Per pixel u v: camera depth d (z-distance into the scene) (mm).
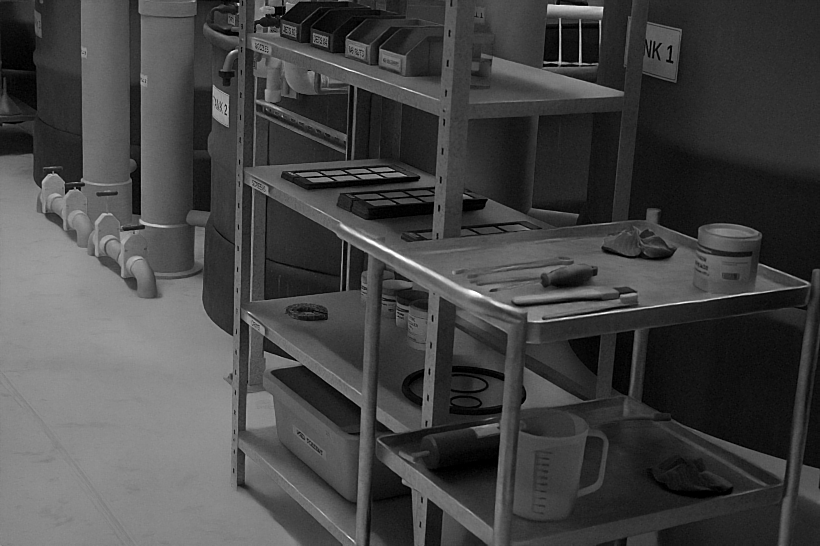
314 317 3281
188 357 4353
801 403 2295
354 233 2203
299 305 3345
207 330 4599
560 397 2902
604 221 3057
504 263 2343
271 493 3482
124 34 5509
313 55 2927
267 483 3534
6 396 3985
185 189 5079
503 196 3421
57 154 6095
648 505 2275
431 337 2592
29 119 6786
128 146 5656
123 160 5638
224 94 4465
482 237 2417
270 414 3957
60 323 4591
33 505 3356
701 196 2737
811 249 2593
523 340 1980
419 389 2905
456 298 1953
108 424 3834
